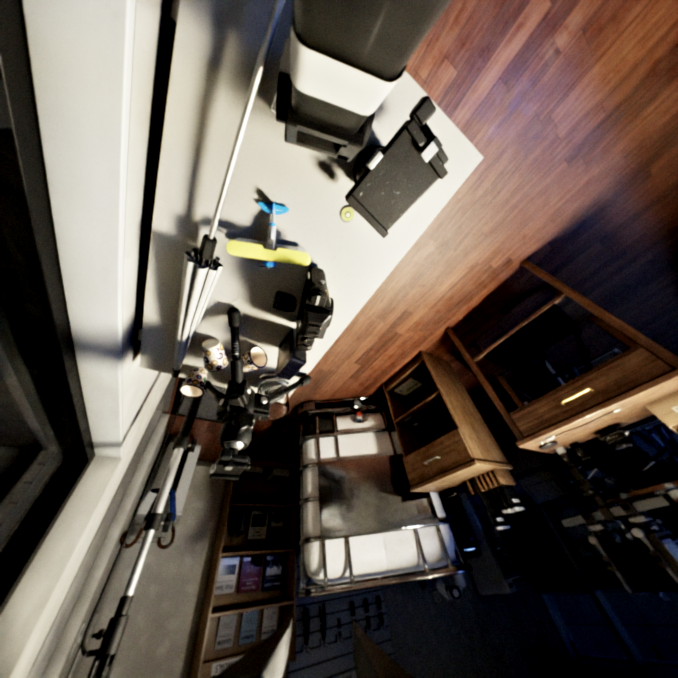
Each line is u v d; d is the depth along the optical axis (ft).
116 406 1.856
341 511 4.676
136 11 0.630
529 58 2.403
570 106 2.713
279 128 0.916
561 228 3.809
